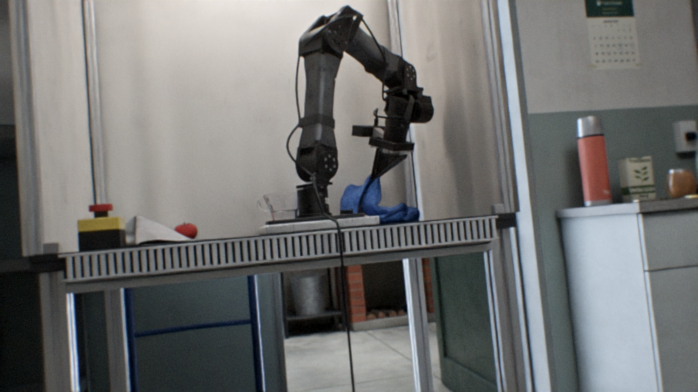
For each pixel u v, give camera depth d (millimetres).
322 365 4024
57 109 1272
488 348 2645
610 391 2031
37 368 1877
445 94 1472
